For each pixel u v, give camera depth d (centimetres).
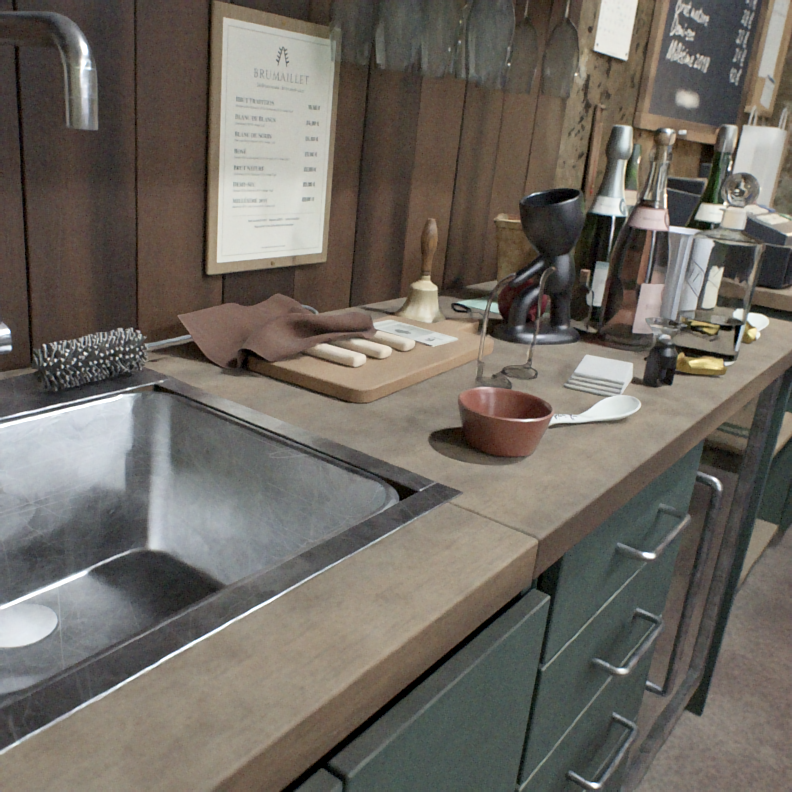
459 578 56.0
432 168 142.1
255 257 112.2
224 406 83.0
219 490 82.7
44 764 37.2
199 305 107.6
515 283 119.2
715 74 251.8
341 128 120.5
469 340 112.3
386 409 87.5
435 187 144.4
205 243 105.5
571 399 97.2
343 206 125.7
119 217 94.0
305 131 113.3
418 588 54.3
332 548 57.8
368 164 127.6
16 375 86.4
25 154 83.2
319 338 96.8
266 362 93.8
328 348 96.4
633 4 191.0
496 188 161.7
